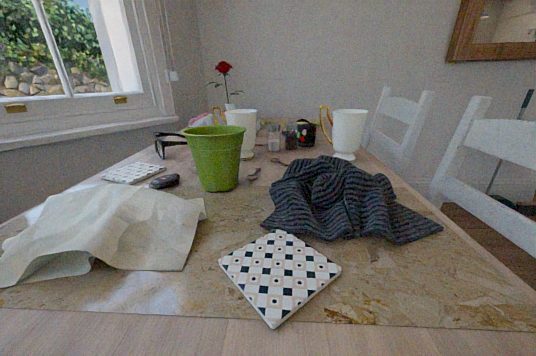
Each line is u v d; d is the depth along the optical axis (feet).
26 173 2.582
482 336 0.622
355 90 5.180
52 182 2.780
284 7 4.615
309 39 4.820
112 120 3.115
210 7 4.690
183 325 0.666
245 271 0.804
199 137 1.223
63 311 0.714
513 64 4.787
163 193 1.080
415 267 0.845
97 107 2.997
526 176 5.775
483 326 0.644
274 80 5.194
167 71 3.417
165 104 3.602
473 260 0.871
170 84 3.629
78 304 0.732
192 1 4.494
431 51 4.778
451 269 0.833
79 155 2.923
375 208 1.029
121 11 2.982
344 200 1.104
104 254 0.823
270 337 0.630
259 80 5.213
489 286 0.764
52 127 2.659
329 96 5.266
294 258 0.858
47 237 0.970
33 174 2.630
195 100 4.697
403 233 1.005
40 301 0.745
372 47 4.812
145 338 0.634
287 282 0.758
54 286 0.798
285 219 1.071
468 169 5.790
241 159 1.996
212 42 4.952
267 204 1.286
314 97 5.295
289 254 0.877
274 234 0.991
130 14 3.029
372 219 1.000
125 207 0.987
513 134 1.423
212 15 4.746
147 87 3.416
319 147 2.310
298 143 2.362
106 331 0.654
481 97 1.646
